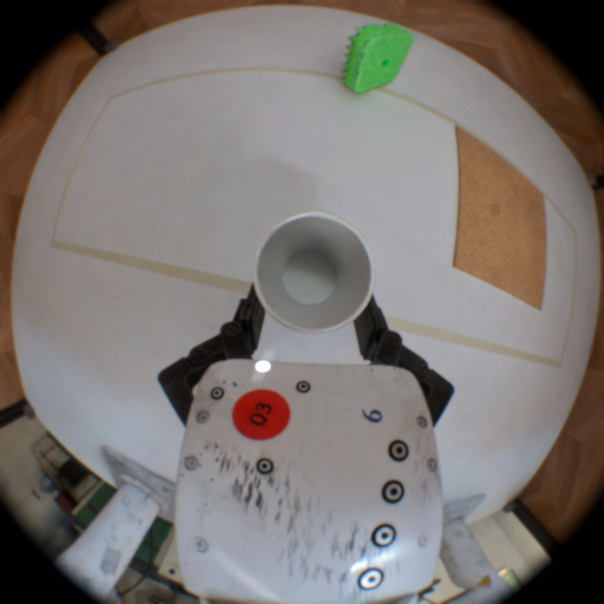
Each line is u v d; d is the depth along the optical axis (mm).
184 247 221
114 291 226
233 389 75
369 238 220
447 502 268
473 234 213
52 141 186
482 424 245
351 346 231
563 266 217
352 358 232
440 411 83
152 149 206
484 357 233
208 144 208
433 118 199
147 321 229
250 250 221
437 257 221
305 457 55
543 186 201
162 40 165
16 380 233
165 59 179
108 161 205
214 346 108
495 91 178
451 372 235
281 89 198
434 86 190
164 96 194
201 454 54
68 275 223
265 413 67
